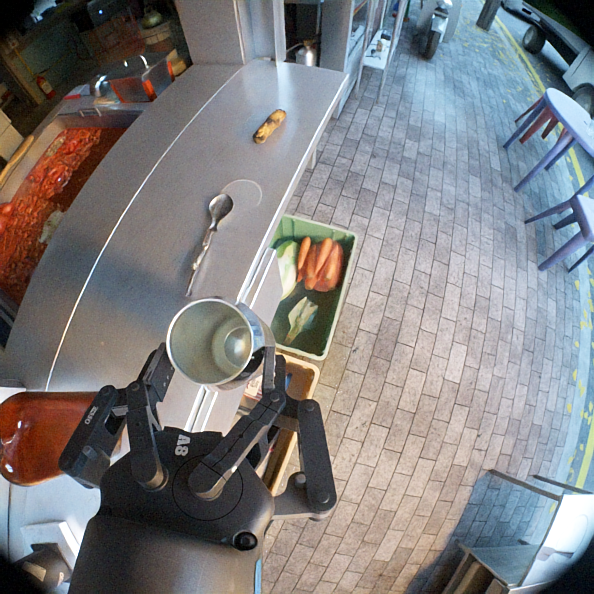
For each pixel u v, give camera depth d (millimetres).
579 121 871
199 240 358
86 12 1654
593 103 1309
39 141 597
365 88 1783
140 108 568
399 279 1303
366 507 990
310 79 469
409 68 1925
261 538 80
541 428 1030
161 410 293
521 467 977
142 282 342
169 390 301
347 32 1017
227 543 73
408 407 1124
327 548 929
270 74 479
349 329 1238
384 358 1194
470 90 1859
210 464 96
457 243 1358
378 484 1022
